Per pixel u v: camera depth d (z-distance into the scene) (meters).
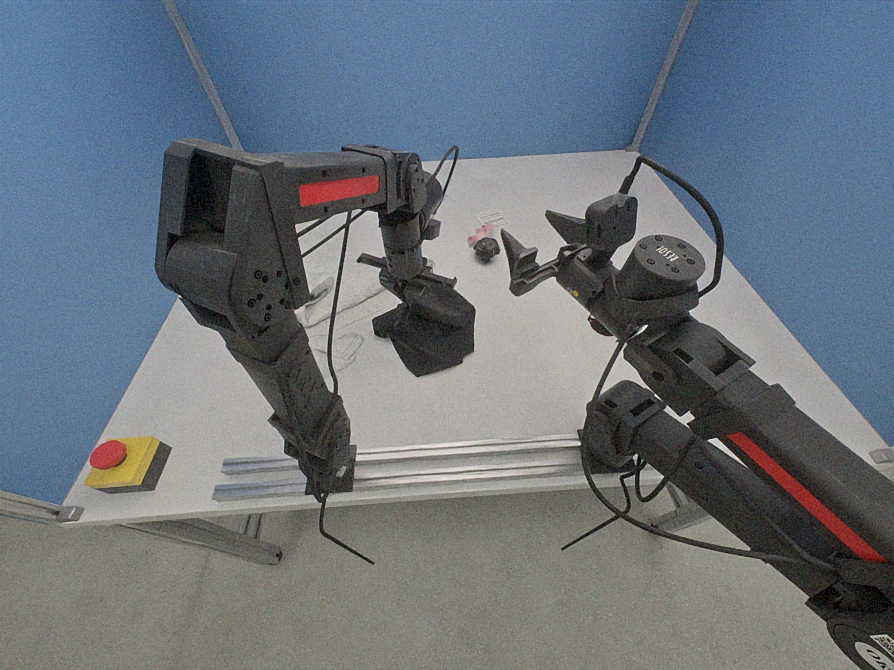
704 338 0.347
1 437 0.485
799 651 0.976
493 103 1.065
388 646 0.998
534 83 1.032
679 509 1.013
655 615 1.026
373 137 1.119
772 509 0.349
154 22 0.814
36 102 0.556
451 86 1.024
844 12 0.601
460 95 1.043
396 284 0.595
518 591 1.066
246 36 0.913
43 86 0.568
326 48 0.941
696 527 1.158
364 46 0.942
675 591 1.058
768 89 0.734
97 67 0.664
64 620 1.057
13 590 1.106
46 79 0.574
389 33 0.924
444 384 0.664
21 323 0.515
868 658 0.289
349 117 1.071
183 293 0.268
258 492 0.536
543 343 0.716
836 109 0.618
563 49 0.974
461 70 0.996
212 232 0.277
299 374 0.358
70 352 0.579
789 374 0.660
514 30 0.935
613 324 0.390
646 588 1.064
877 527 0.261
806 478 0.285
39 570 1.136
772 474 0.309
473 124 1.107
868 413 0.599
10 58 0.527
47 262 0.554
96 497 0.558
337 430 0.460
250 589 1.087
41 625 1.052
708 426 0.337
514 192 1.058
